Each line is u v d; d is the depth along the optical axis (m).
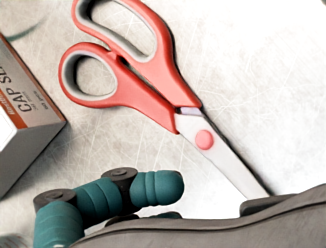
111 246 0.139
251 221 0.127
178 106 0.370
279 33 0.344
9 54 0.422
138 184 0.204
